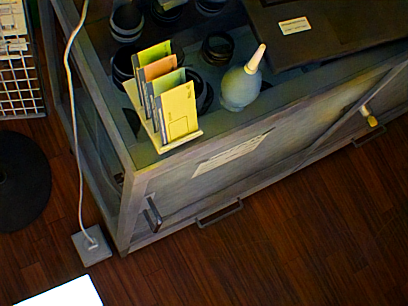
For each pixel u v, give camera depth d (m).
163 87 0.657
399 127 1.889
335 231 1.685
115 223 1.304
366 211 1.735
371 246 1.691
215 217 1.622
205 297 1.522
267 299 1.557
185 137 0.697
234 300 1.536
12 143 1.549
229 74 0.678
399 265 1.685
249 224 1.636
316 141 1.444
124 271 1.502
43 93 1.002
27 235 1.477
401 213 1.760
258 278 1.577
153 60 0.671
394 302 1.631
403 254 1.703
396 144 1.859
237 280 1.561
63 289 0.563
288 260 1.617
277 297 1.565
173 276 1.527
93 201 1.561
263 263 1.598
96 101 0.727
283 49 0.771
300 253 1.633
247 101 0.692
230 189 1.406
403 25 0.845
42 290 1.426
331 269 1.633
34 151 1.559
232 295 1.541
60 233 1.502
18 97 1.628
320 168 1.758
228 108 0.731
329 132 1.312
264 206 1.668
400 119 1.903
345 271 1.640
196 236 1.588
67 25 0.735
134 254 1.528
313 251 1.644
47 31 1.040
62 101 1.381
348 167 1.782
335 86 0.790
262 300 1.553
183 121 0.685
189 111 0.680
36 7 1.607
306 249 1.642
